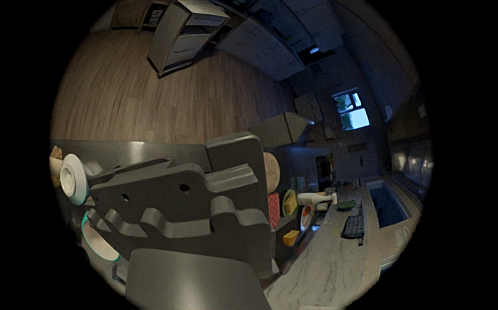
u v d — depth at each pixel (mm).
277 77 2730
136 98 887
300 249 556
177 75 1236
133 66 836
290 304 146
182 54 949
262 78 2531
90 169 139
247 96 2016
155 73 1041
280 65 2292
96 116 554
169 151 320
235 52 1881
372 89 1691
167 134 1087
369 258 162
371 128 1962
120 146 221
